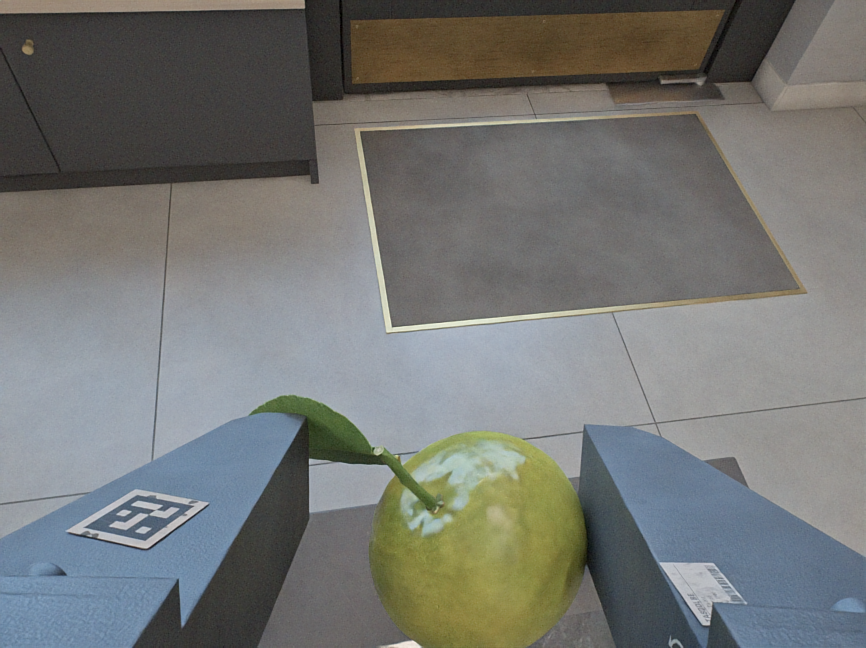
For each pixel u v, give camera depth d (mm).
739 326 1423
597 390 1309
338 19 1578
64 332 1300
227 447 129
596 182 1642
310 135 1462
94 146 1398
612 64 1821
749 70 1896
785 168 1726
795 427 1293
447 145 1681
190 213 1497
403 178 1603
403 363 1313
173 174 1526
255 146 1462
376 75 1729
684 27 1765
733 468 349
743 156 1742
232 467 120
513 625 123
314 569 305
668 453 132
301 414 147
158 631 72
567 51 1765
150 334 1310
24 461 1149
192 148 1440
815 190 1686
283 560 129
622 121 1784
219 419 1218
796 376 1360
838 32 1694
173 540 97
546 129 1744
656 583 95
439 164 1640
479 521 123
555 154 1690
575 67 1809
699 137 1768
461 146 1683
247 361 1291
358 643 289
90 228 1452
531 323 1390
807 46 1715
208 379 1263
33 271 1377
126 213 1484
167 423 1207
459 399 1276
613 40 1761
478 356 1334
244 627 104
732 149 1755
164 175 1525
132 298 1356
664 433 1265
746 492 117
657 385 1325
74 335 1297
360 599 299
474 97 1806
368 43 1654
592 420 1270
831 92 1838
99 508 105
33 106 1304
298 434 138
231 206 1518
